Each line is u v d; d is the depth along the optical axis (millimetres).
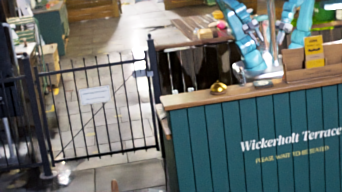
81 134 6061
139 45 10566
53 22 10367
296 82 2918
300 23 3734
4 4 8560
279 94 2917
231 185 3014
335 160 3061
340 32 5064
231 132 2935
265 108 2926
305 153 3025
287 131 2977
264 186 3042
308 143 3014
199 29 6415
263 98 2911
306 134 2996
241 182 3017
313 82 2896
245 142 2960
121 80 8143
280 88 2872
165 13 14343
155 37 11181
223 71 5014
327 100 2962
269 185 3045
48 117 6811
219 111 2897
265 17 3901
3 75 5024
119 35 11941
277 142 2985
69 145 5771
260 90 2874
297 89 2886
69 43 11769
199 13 13632
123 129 6055
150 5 16319
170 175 3402
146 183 4666
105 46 10906
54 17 10346
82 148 5642
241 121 2927
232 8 3433
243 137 2952
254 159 2993
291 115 2956
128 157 5268
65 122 6539
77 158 5059
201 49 4935
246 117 2925
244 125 2935
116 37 11745
